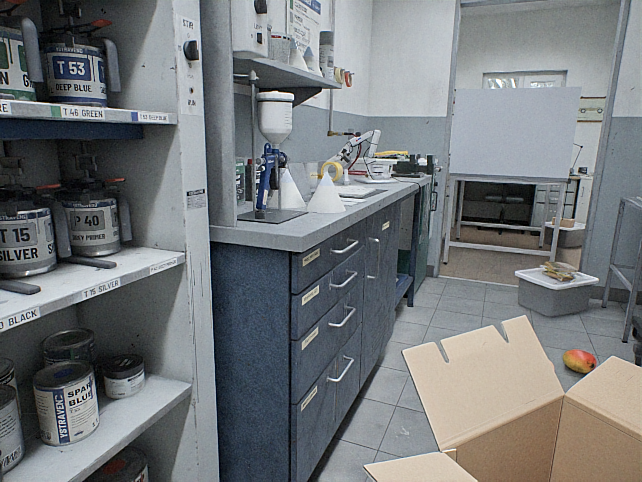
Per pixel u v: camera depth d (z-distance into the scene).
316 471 1.505
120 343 1.155
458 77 5.858
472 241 4.961
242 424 1.235
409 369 0.980
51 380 0.857
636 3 2.781
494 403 1.029
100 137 0.877
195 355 1.078
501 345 1.123
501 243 4.892
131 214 1.046
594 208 3.095
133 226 1.051
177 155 0.958
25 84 0.771
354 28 3.072
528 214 5.879
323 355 1.307
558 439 1.159
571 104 3.376
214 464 1.212
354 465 1.536
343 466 1.530
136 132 0.961
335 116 2.909
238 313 1.158
